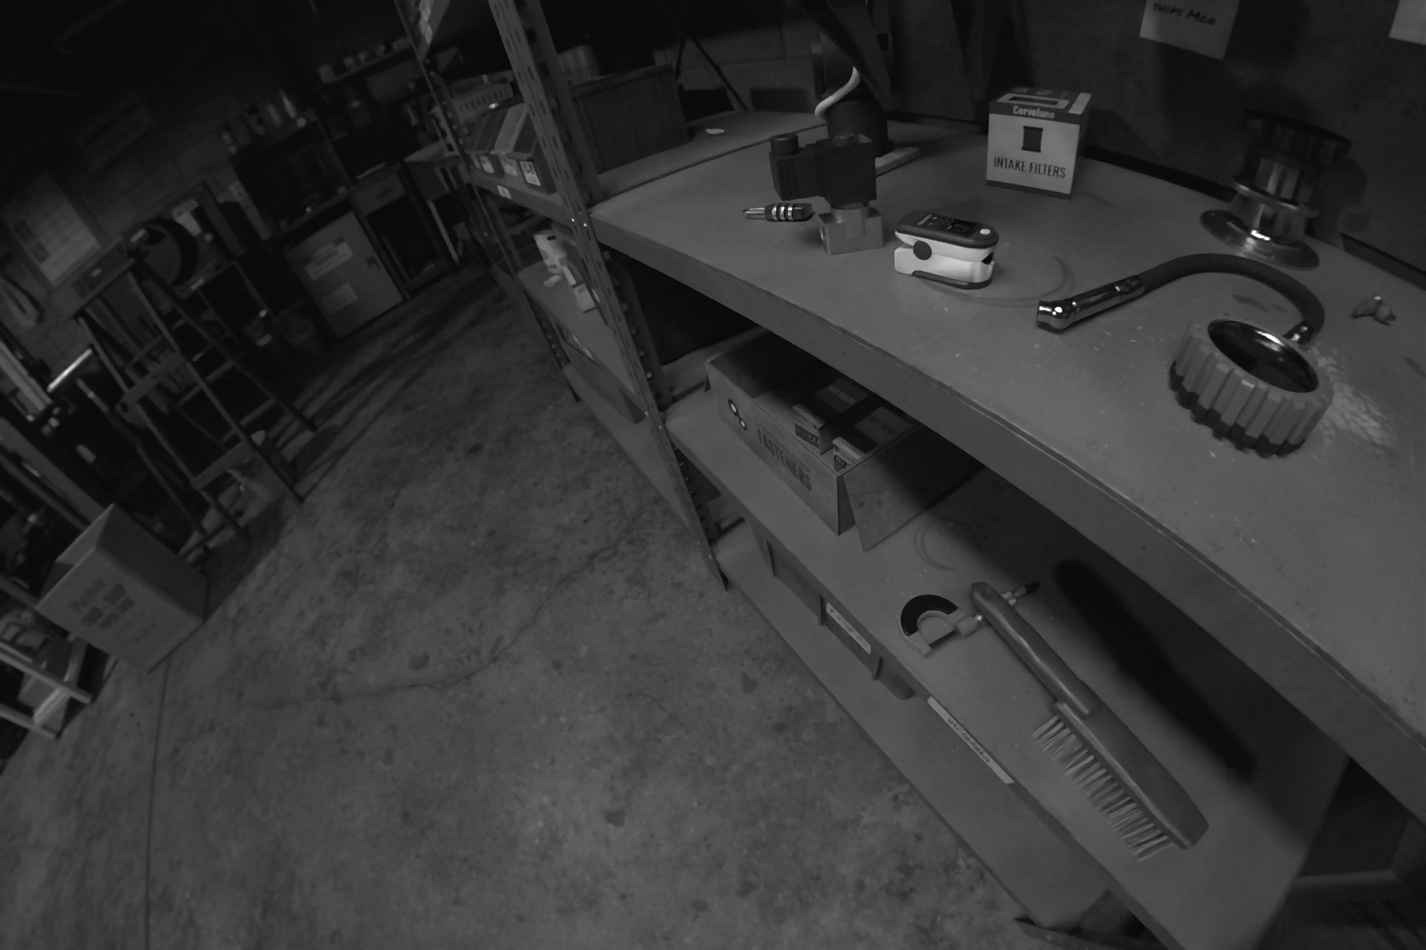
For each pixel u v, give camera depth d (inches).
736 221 15.24
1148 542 5.88
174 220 84.57
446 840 31.61
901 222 10.30
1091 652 15.28
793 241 13.32
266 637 49.50
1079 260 10.30
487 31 35.94
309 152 94.36
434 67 35.62
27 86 32.72
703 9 28.49
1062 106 11.22
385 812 33.55
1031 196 13.36
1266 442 5.42
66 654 46.47
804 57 25.34
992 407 7.66
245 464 63.51
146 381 47.13
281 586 55.18
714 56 31.15
